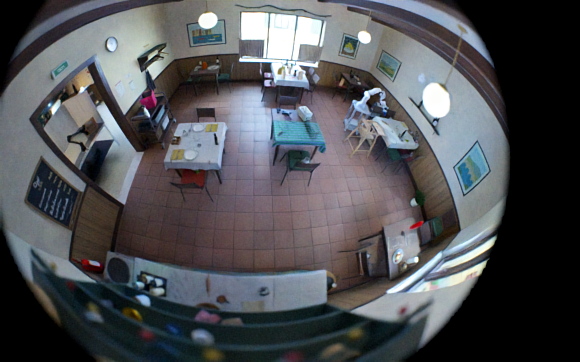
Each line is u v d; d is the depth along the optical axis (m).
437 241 1.404
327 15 2.919
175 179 2.802
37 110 0.548
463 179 1.045
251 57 4.407
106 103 2.029
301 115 2.695
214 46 3.931
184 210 2.453
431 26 0.403
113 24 1.401
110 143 3.055
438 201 1.710
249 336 0.468
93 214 1.569
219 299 0.985
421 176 2.372
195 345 0.274
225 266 1.946
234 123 3.714
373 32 2.977
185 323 0.491
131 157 3.085
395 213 2.288
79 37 0.845
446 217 1.307
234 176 2.873
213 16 1.643
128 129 2.594
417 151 2.543
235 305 0.998
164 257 1.939
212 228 2.299
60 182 1.002
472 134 0.793
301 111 2.639
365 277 1.583
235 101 4.264
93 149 2.750
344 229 2.238
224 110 4.017
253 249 2.118
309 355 0.231
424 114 2.167
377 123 2.810
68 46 0.725
